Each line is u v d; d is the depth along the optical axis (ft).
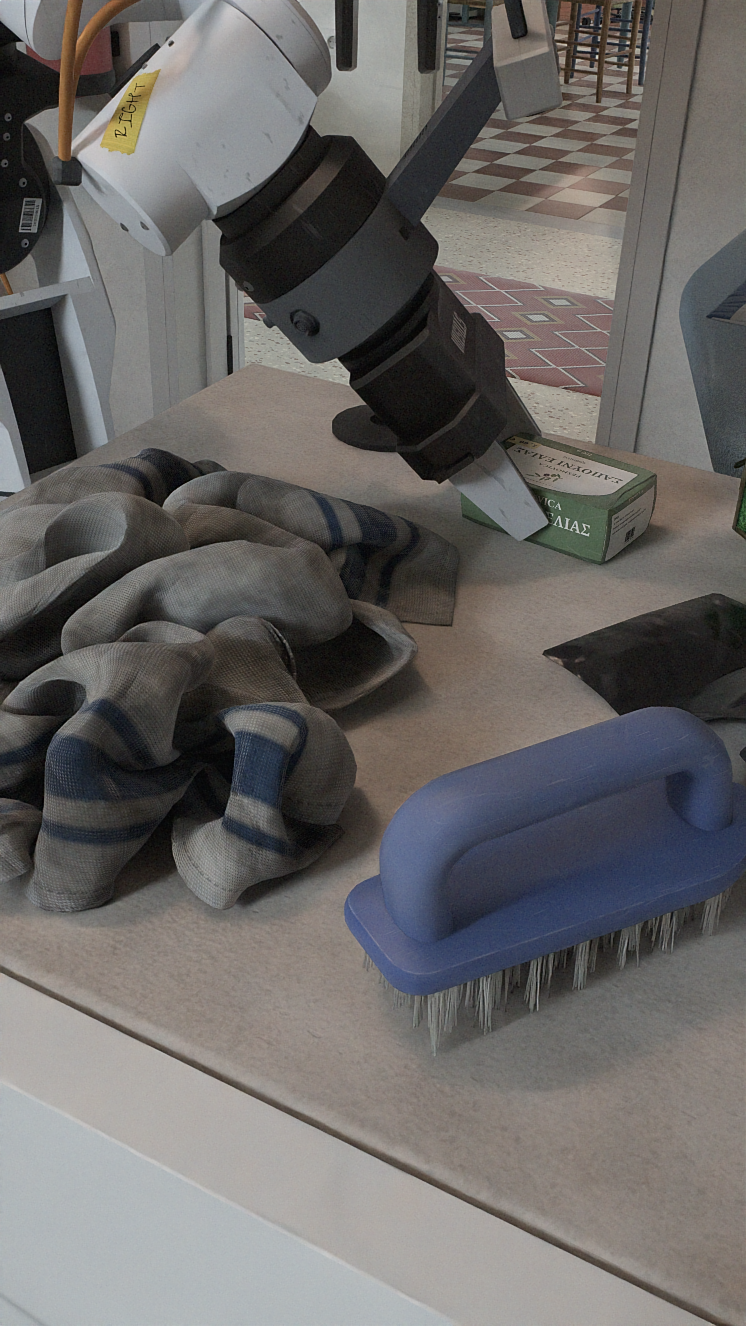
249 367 3.028
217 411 2.810
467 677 1.994
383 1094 1.351
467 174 16.937
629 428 7.251
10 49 3.412
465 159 17.626
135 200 1.919
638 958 1.521
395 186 2.049
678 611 2.112
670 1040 1.422
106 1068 1.368
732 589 2.242
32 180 3.575
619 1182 1.274
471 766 1.368
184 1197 1.279
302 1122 1.320
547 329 12.066
